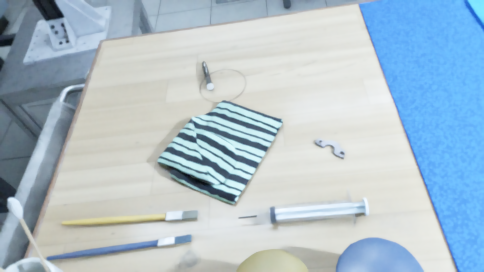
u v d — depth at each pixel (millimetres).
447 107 413
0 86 1106
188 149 416
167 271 349
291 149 412
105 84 528
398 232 339
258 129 427
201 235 365
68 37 1180
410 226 341
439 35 485
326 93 455
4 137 1665
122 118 481
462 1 519
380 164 384
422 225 340
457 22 494
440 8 517
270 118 433
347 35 515
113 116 486
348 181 378
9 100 1106
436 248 326
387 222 346
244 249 350
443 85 433
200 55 537
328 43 511
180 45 558
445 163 372
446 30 488
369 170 382
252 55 520
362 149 398
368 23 520
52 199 419
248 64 510
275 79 484
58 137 512
